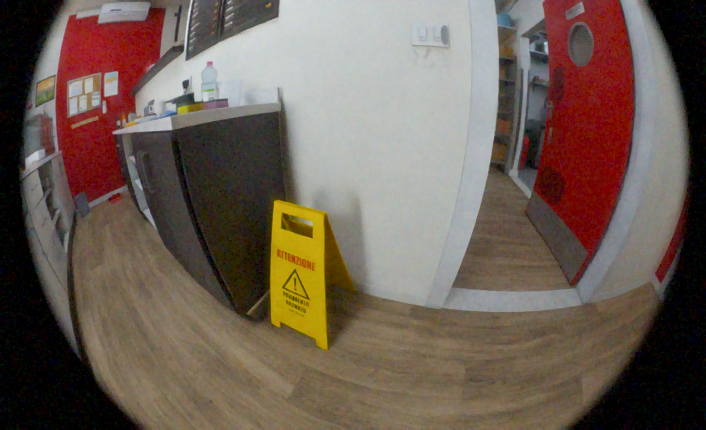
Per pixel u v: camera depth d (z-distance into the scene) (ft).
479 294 2.752
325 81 2.258
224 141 1.788
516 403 0.706
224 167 1.827
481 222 4.912
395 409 1.183
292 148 2.706
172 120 1.189
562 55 2.826
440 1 1.536
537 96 9.525
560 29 2.557
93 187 3.756
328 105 2.336
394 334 2.282
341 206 2.697
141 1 3.601
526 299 2.331
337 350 2.045
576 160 2.766
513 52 7.320
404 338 2.202
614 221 1.426
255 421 0.828
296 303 2.136
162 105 4.141
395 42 1.857
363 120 2.244
